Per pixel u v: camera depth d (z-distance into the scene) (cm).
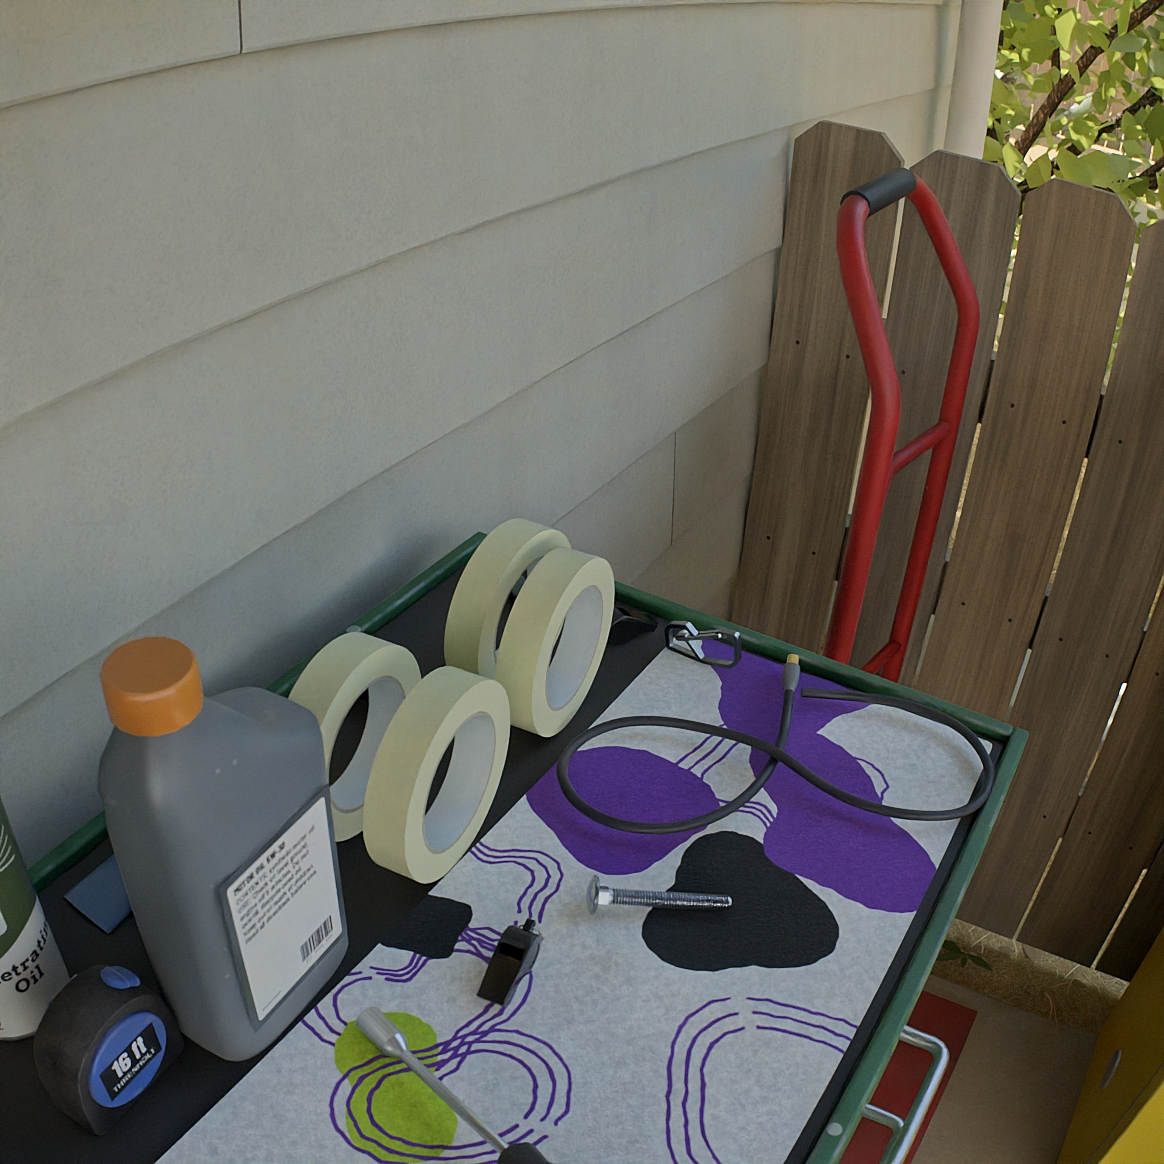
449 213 81.9
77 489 60.9
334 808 61.6
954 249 114.0
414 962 57.4
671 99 106.0
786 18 124.7
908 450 117.5
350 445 81.6
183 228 60.8
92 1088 44.5
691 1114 50.4
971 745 73.2
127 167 55.9
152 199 58.1
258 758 45.5
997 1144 144.6
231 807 44.2
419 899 61.5
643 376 121.9
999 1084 153.8
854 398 148.8
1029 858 166.3
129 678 40.6
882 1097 152.1
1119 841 156.4
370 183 73.5
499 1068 52.2
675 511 141.8
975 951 177.1
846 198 95.9
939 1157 143.3
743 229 132.0
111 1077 45.5
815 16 132.3
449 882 62.4
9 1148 44.7
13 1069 48.6
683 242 119.1
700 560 156.7
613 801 68.6
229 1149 46.7
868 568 102.8
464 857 64.1
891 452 96.2
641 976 57.2
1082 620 145.1
